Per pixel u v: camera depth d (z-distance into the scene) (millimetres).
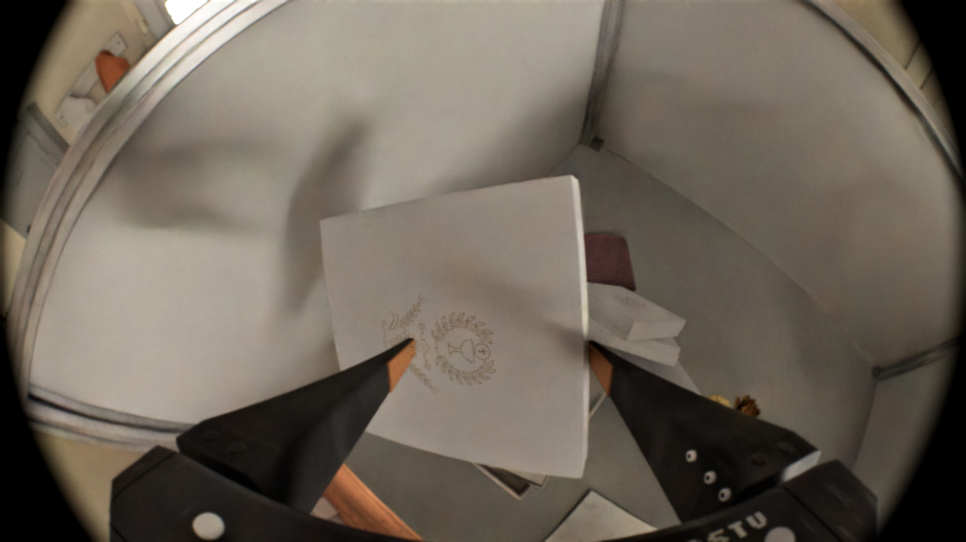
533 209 142
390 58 236
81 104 283
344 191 290
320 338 387
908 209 195
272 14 136
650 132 648
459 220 157
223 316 233
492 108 406
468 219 155
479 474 486
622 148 749
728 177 566
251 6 106
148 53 72
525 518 440
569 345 139
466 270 158
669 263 634
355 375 108
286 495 50
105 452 567
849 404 385
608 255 635
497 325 153
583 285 143
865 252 341
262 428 60
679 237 659
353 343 197
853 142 267
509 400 153
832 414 394
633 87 588
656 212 694
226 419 59
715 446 53
